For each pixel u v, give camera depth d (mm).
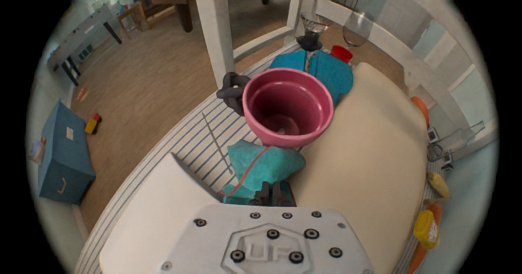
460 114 211
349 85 311
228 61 359
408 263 183
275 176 166
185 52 1233
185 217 202
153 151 301
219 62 359
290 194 233
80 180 532
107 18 948
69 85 1032
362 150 265
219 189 273
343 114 304
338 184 238
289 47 475
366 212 214
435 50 658
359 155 261
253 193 236
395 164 253
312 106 261
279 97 290
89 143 786
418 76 309
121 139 827
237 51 418
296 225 70
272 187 159
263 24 1516
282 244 57
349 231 61
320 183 239
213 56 354
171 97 986
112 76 1145
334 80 291
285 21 1600
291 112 316
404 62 324
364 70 383
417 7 909
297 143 197
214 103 353
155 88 1027
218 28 256
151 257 161
